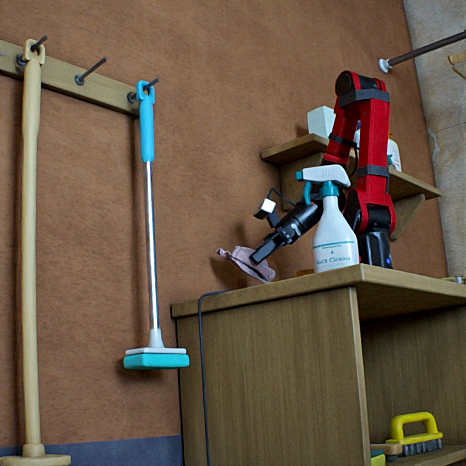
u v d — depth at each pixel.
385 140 1.336
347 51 2.145
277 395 1.131
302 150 1.609
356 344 1.047
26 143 1.065
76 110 1.247
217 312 1.250
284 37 1.867
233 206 1.537
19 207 1.109
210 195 1.486
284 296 1.139
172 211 1.386
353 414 1.027
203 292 1.405
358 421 1.019
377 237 1.299
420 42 2.571
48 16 1.236
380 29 2.394
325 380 1.071
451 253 2.374
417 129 2.435
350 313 1.058
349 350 1.050
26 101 1.081
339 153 1.423
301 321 1.120
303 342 1.111
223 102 1.591
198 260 1.414
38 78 1.099
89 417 1.125
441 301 1.361
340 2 2.194
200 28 1.586
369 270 1.057
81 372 1.134
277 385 1.134
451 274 2.363
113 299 1.222
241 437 1.170
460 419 1.407
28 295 1.003
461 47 2.445
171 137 1.430
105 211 1.252
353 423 1.024
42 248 1.128
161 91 1.436
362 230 1.306
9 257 1.075
